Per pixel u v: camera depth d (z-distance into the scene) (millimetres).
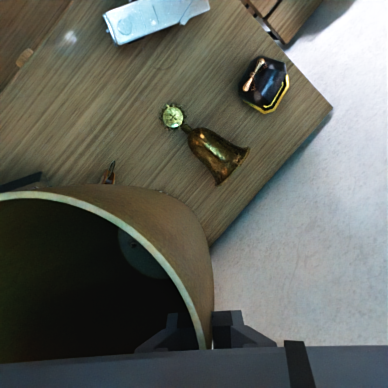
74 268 308
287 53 987
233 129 643
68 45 544
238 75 616
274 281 558
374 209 503
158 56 577
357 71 713
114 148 604
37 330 272
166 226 199
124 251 347
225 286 632
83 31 543
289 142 676
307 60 884
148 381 137
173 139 623
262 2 932
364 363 142
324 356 146
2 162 572
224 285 635
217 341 188
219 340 188
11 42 1227
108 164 610
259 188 691
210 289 214
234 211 694
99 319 304
